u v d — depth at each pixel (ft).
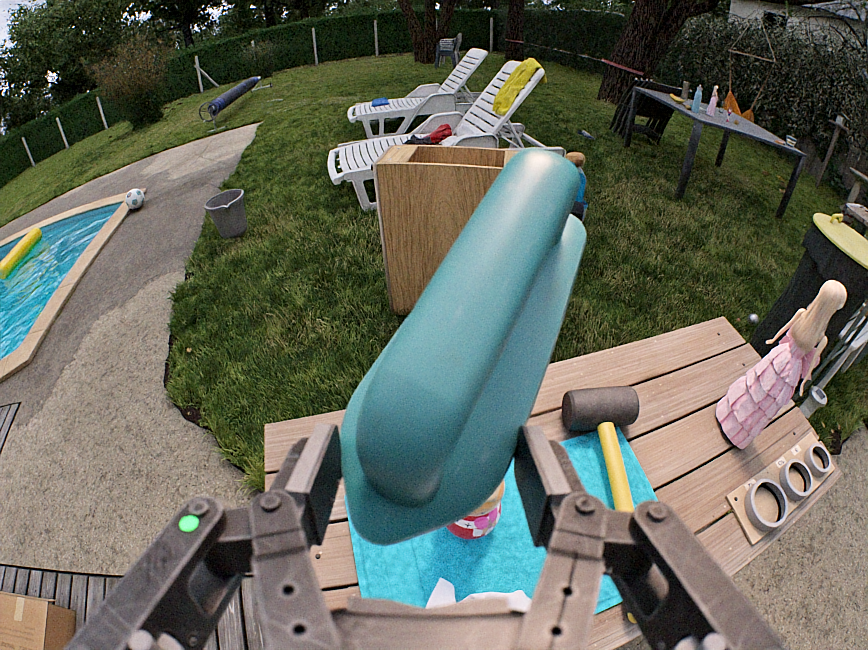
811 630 2.012
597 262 6.714
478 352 0.302
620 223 7.727
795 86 11.351
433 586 1.198
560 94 18.971
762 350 4.095
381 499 0.398
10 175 30.235
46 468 3.590
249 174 10.474
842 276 2.652
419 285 5.325
